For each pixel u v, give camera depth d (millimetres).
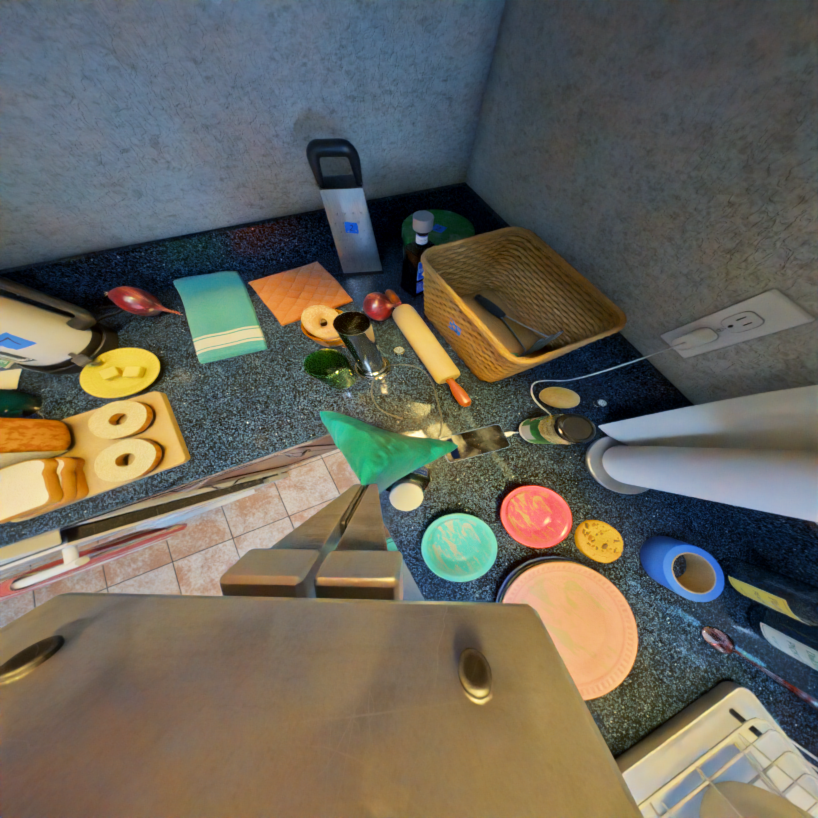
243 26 260
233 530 1127
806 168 200
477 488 400
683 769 279
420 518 381
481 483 403
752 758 304
